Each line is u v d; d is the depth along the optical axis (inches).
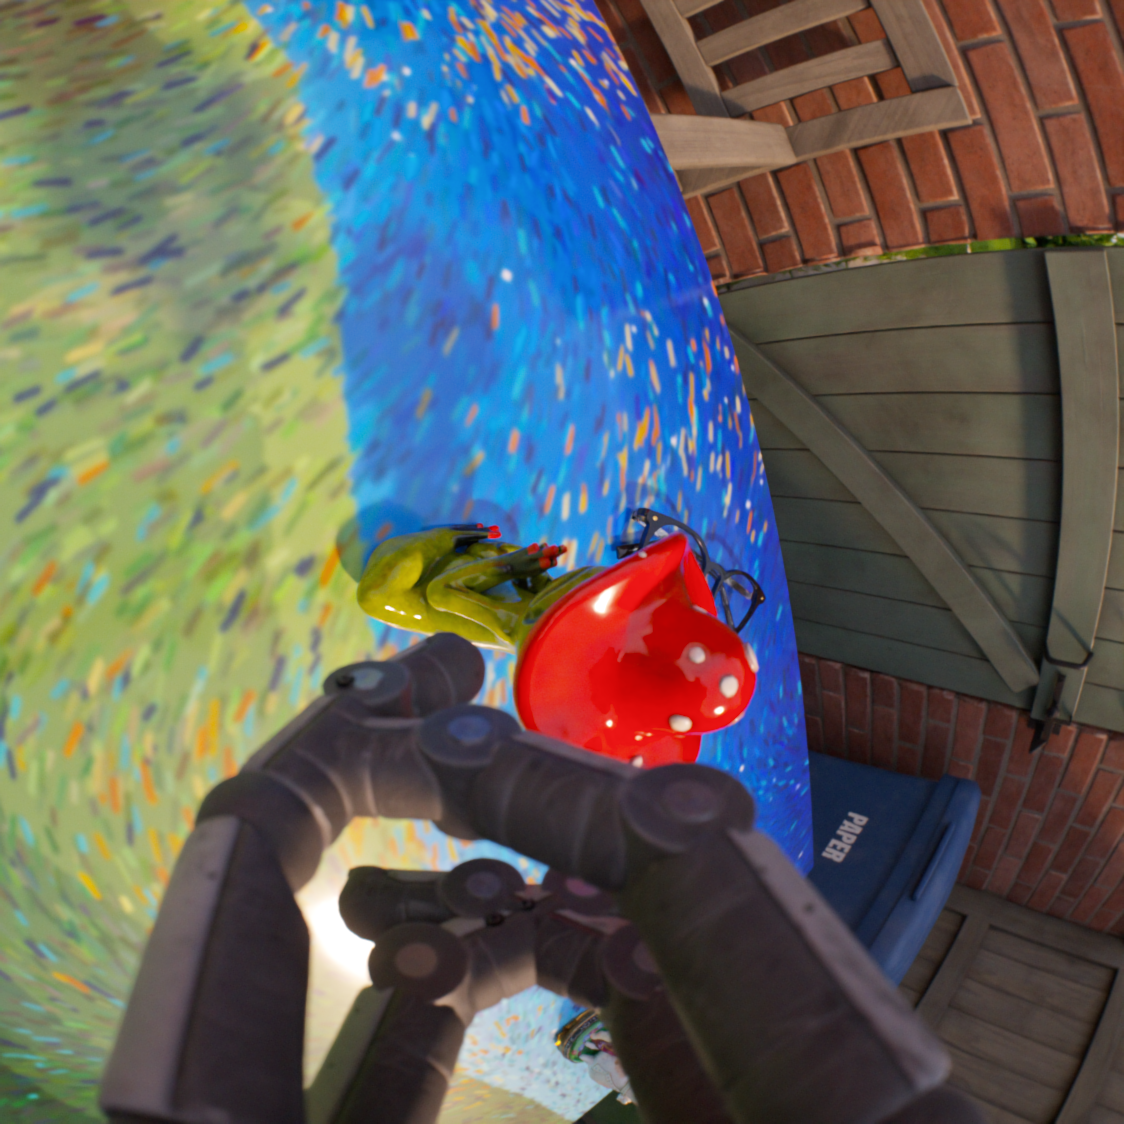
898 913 28.77
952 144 18.30
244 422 7.37
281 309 7.38
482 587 7.50
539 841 2.63
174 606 7.07
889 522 35.12
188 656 7.27
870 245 26.11
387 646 9.25
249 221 6.76
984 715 36.02
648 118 11.07
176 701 7.19
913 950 28.83
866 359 30.91
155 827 7.01
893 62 16.04
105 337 5.86
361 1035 2.33
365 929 3.37
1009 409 24.62
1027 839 35.83
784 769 18.98
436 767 2.93
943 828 32.36
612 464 11.69
